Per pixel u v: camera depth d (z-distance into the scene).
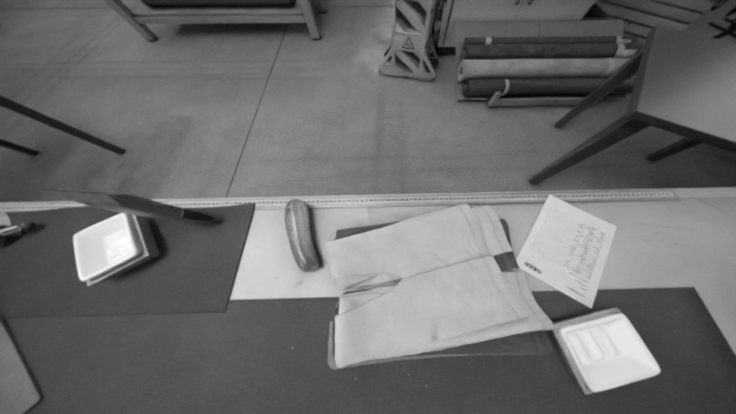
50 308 0.364
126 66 1.965
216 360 0.334
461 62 1.635
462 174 1.457
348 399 0.314
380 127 1.645
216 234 0.425
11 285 0.381
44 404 0.310
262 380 0.324
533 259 0.407
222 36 2.193
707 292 0.383
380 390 0.319
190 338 0.347
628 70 1.152
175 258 0.403
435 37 1.924
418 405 0.312
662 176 1.459
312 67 1.973
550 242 0.422
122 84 1.853
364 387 0.321
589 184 1.427
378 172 1.461
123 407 0.309
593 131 1.639
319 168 1.473
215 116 1.688
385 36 2.210
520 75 1.621
